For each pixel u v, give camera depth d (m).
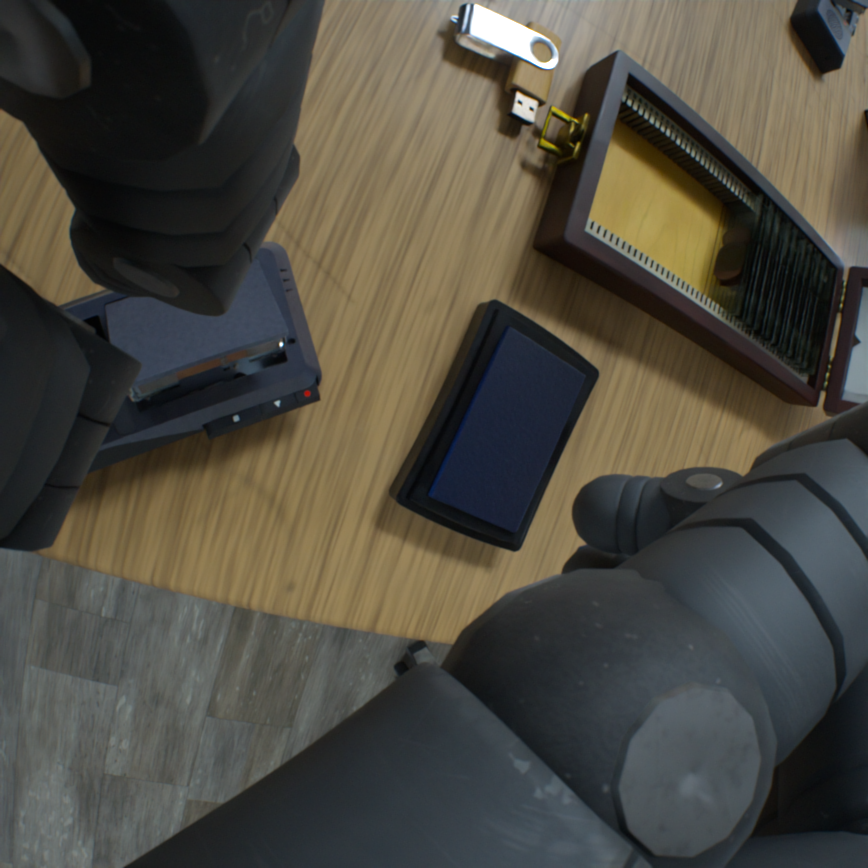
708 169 0.261
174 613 0.900
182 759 0.931
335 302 0.207
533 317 0.245
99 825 0.865
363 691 1.080
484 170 0.225
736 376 0.312
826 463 0.050
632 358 0.273
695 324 0.259
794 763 0.051
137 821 0.900
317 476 0.214
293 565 0.214
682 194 0.271
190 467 0.192
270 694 0.995
